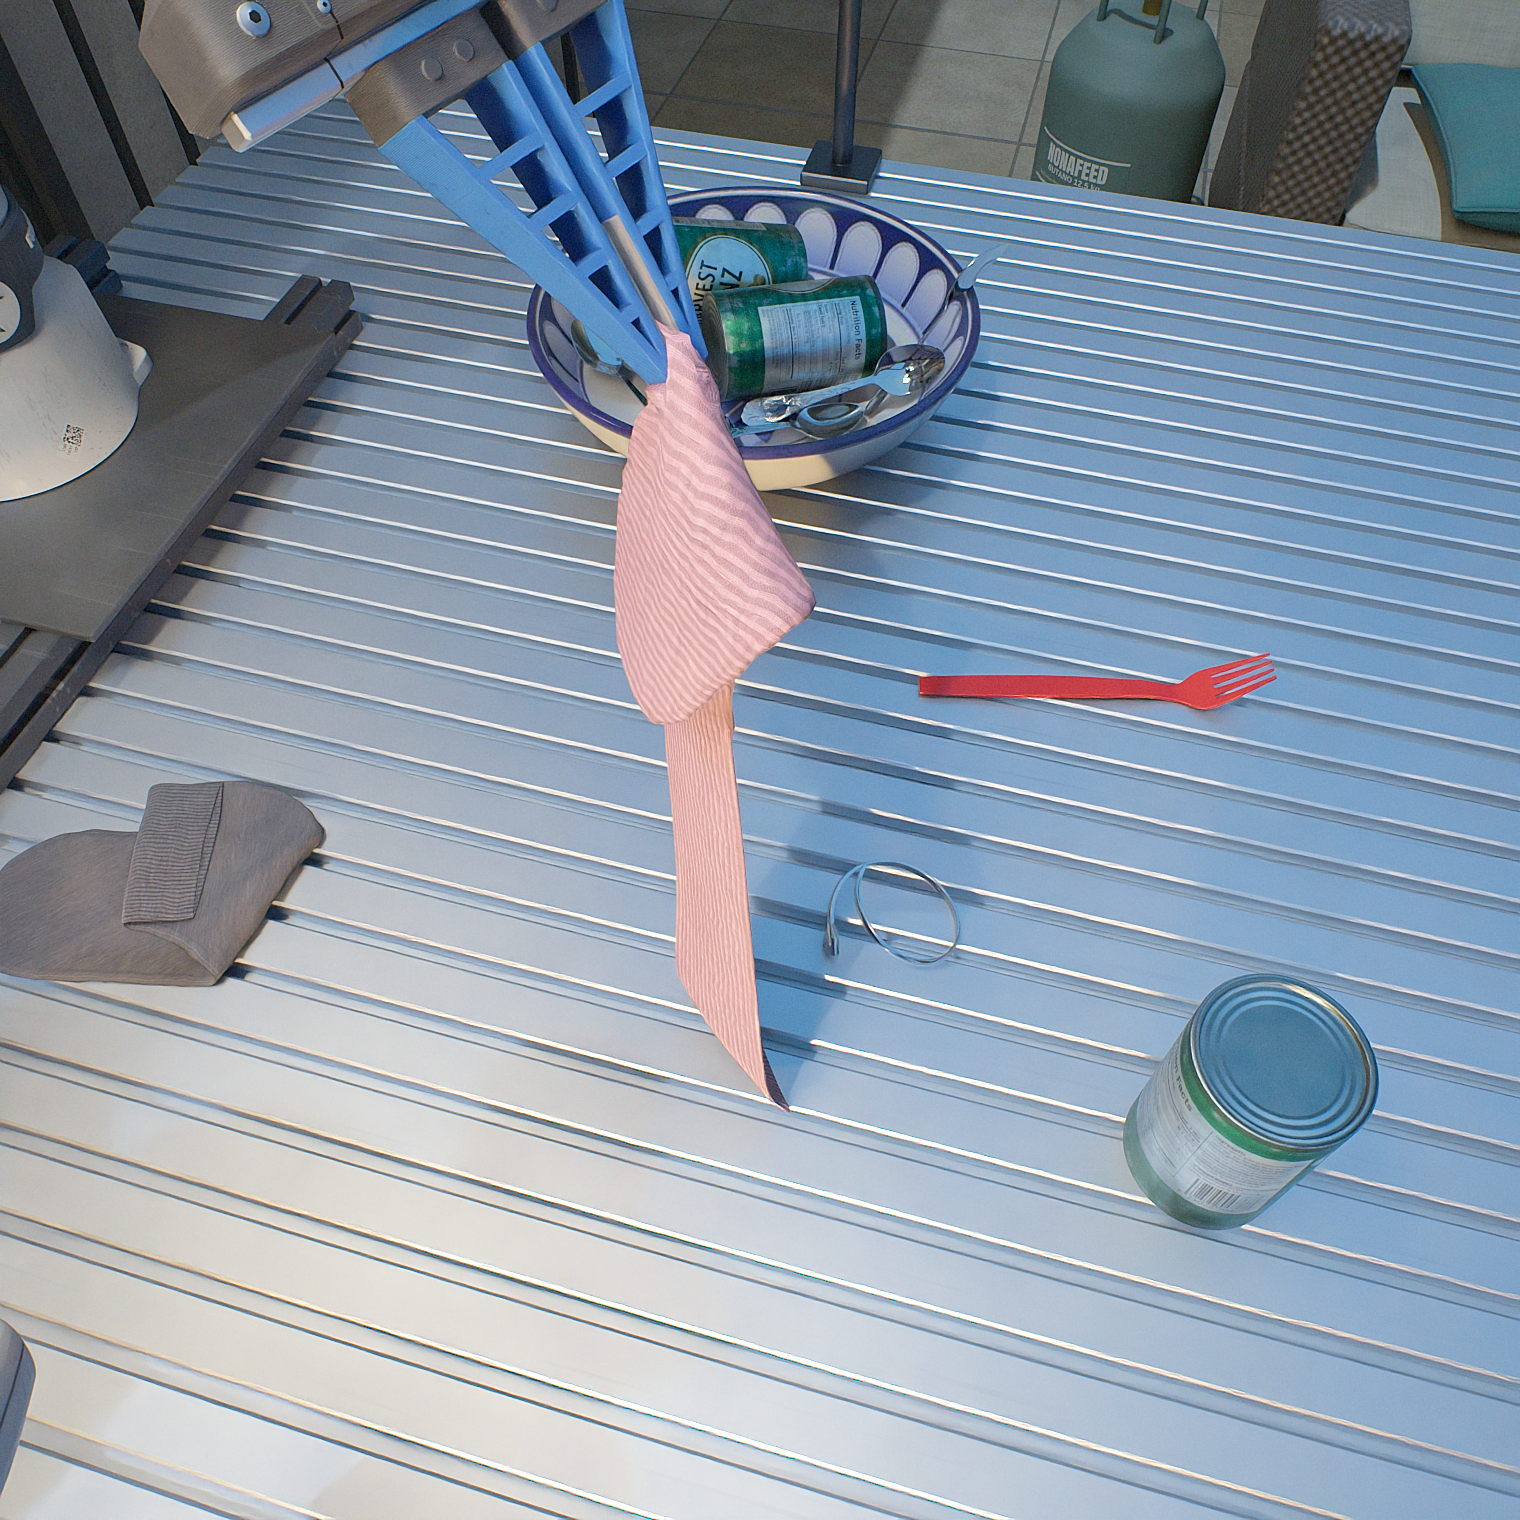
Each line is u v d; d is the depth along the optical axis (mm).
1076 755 693
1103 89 2034
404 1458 493
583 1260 528
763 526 308
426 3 259
